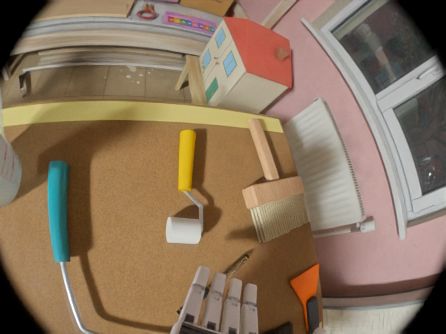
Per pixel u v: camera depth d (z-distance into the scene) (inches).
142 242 8.59
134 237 8.48
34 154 6.75
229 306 6.06
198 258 9.65
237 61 29.08
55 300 4.93
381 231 23.69
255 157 14.16
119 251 7.85
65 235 6.08
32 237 5.50
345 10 25.99
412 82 18.07
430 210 17.09
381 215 24.07
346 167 27.76
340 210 28.60
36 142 6.95
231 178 12.50
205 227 10.51
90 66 41.00
